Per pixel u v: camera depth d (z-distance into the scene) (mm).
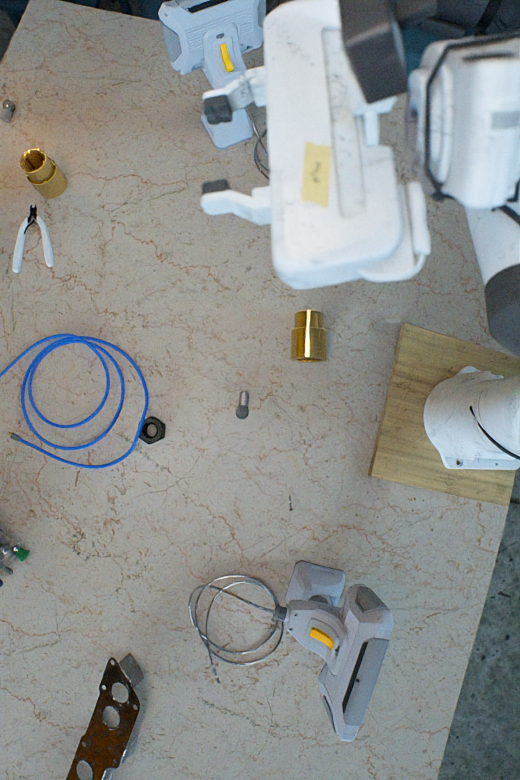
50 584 627
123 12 1622
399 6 157
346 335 697
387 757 620
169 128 725
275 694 625
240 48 569
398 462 661
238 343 687
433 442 662
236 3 492
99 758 568
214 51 539
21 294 678
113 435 660
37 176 634
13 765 589
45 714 602
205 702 618
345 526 663
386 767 618
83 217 698
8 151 706
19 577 625
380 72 165
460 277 720
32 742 595
